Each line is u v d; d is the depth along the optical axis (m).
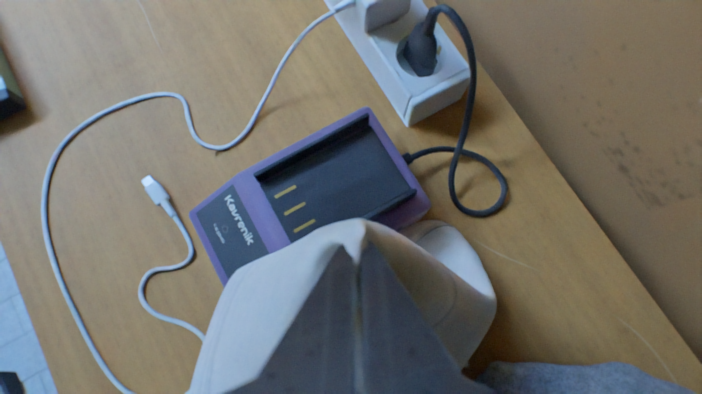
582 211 0.352
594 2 0.287
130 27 0.396
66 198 0.356
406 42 0.339
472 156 0.357
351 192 0.303
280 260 0.184
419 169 0.361
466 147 0.366
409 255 0.146
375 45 0.344
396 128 0.370
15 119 0.373
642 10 0.260
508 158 0.363
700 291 0.330
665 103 0.277
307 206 0.301
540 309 0.333
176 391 0.319
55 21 0.398
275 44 0.391
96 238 0.347
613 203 0.367
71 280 0.339
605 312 0.332
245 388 0.073
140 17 0.399
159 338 0.328
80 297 0.336
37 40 0.393
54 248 0.345
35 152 0.366
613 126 0.325
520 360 0.324
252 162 0.363
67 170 0.362
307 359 0.077
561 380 0.297
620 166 0.339
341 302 0.090
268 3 0.402
